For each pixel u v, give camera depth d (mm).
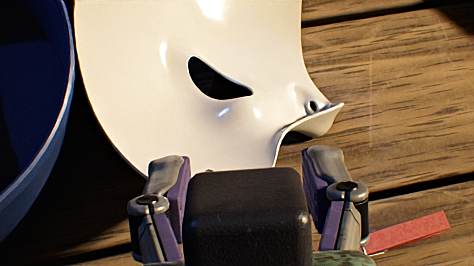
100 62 372
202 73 436
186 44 416
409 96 450
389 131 440
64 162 389
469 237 425
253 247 141
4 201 324
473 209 431
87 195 402
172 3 417
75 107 401
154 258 196
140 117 381
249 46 440
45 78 414
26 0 406
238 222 140
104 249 399
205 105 402
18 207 352
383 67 454
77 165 407
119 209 402
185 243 141
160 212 223
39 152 328
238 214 141
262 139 390
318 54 451
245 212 141
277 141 384
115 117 369
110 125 363
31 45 419
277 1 451
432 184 446
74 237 394
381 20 465
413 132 442
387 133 440
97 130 415
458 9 476
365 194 223
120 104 376
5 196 321
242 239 140
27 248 389
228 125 394
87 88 363
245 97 398
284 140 429
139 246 221
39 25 418
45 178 363
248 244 140
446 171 437
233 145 388
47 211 397
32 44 419
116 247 401
